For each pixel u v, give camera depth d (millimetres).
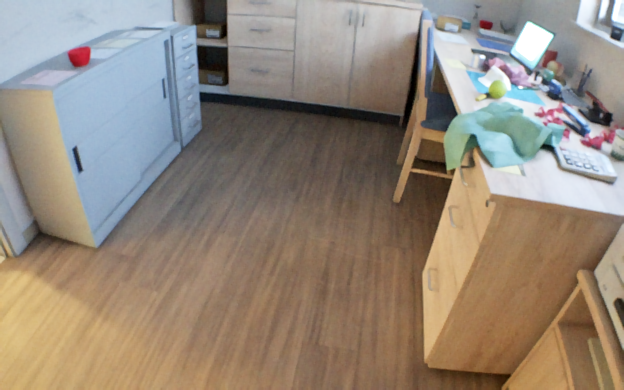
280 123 2709
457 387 1169
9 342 1140
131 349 1217
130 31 1894
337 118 2831
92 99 1433
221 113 2804
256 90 2799
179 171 2145
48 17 1453
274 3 2424
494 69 1418
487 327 1049
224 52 3174
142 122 1894
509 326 1033
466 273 958
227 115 2779
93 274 1475
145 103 1889
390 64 2518
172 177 2093
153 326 1308
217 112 2815
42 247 1565
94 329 1260
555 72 1690
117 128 1648
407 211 1962
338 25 2437
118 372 1136
